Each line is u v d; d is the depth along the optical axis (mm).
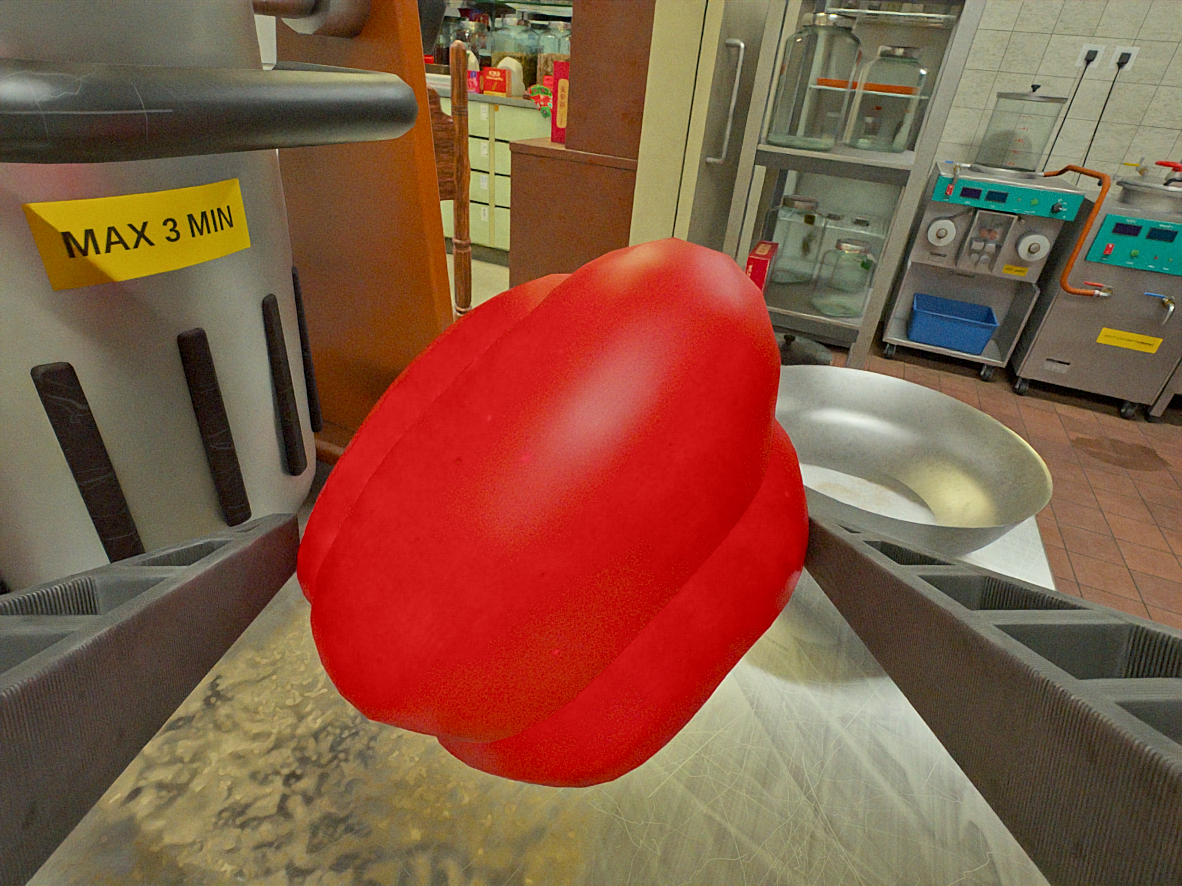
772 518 94
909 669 75
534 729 85
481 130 3350
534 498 75
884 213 3115
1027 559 382
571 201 1944
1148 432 2521
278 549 96
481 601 75
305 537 99
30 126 86
